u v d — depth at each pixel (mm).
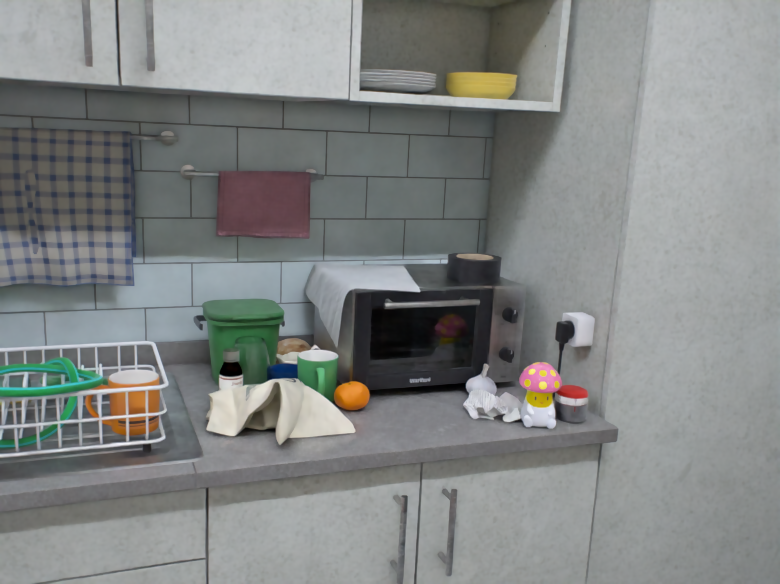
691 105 1465
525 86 1720
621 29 1475
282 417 1331
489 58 1864
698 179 1511
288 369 1658
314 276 1782
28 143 1544
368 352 1586
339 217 1852
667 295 1552
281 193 1732
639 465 1631
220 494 1297
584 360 1623
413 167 1886
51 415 1469
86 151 1583
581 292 1622
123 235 1639
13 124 1577
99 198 1611
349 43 1452
